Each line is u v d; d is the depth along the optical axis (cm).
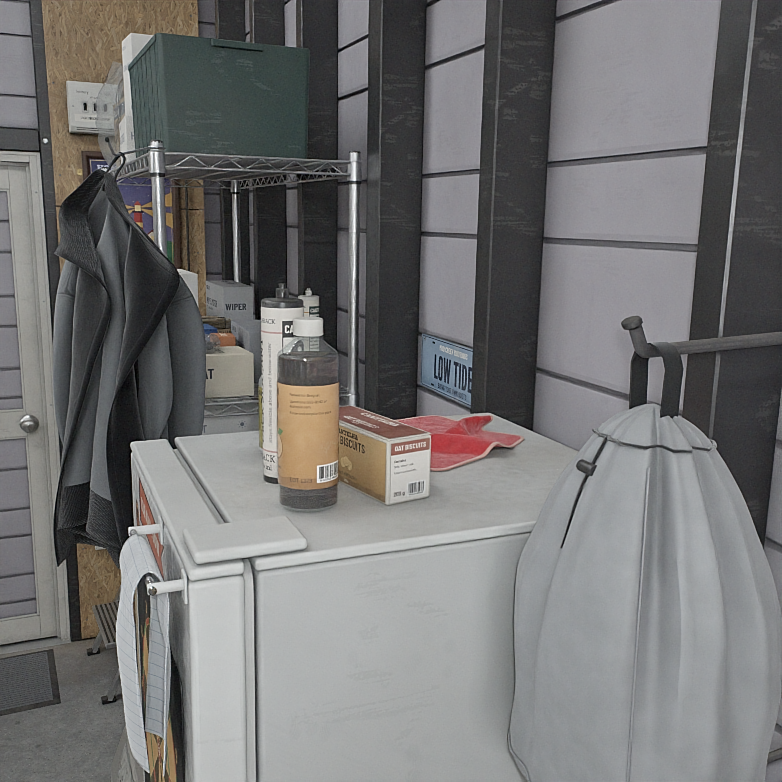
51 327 343.7
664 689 69.2
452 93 168.1
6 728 308.6
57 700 325.7
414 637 87.0
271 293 283.3
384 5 172.6
